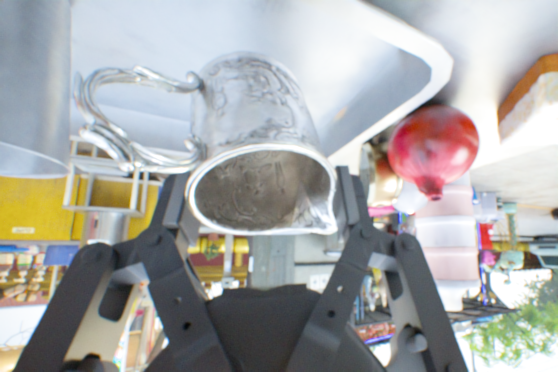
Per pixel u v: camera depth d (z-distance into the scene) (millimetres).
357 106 218
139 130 242
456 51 167
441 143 198
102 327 87
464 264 327
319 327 82
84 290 84
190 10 137
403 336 96
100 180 2147
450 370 83
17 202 1895
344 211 118
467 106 230
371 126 208
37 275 2510
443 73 144
